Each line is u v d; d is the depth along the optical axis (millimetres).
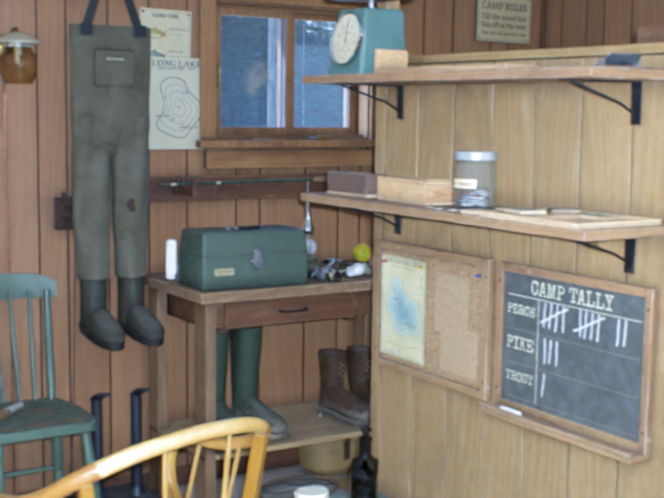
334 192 2756
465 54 2561
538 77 2051
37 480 4063
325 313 4044
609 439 2230
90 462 3616
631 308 2172
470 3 4853
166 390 4184
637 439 2176
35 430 3484
